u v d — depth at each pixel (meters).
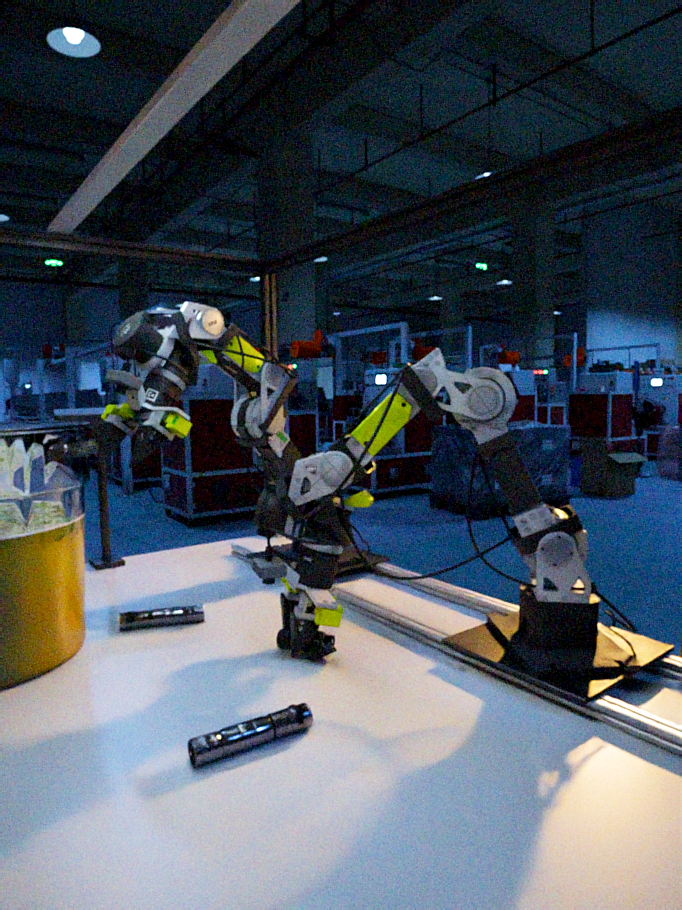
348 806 0.485
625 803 0.477
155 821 0.467
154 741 0.581
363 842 0.443
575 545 0.687
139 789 0.507
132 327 0.827
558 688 0.624
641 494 6.695
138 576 1.134
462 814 0.472
